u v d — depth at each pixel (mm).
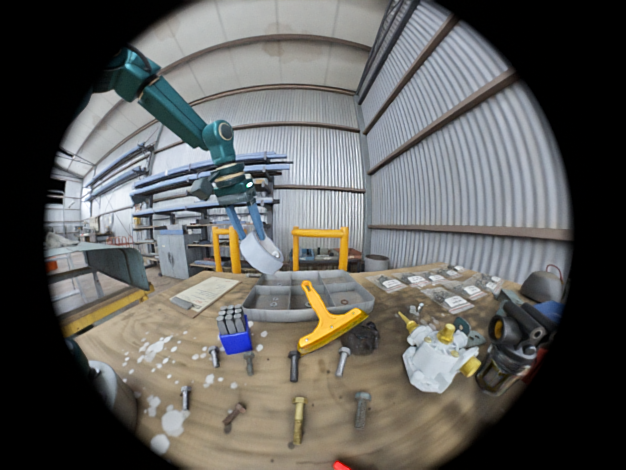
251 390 93
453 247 810
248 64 1365
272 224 2233
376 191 2227
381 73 1182
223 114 2040
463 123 471
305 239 2479
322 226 2489
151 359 71
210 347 133
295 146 2294
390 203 1848
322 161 2371
